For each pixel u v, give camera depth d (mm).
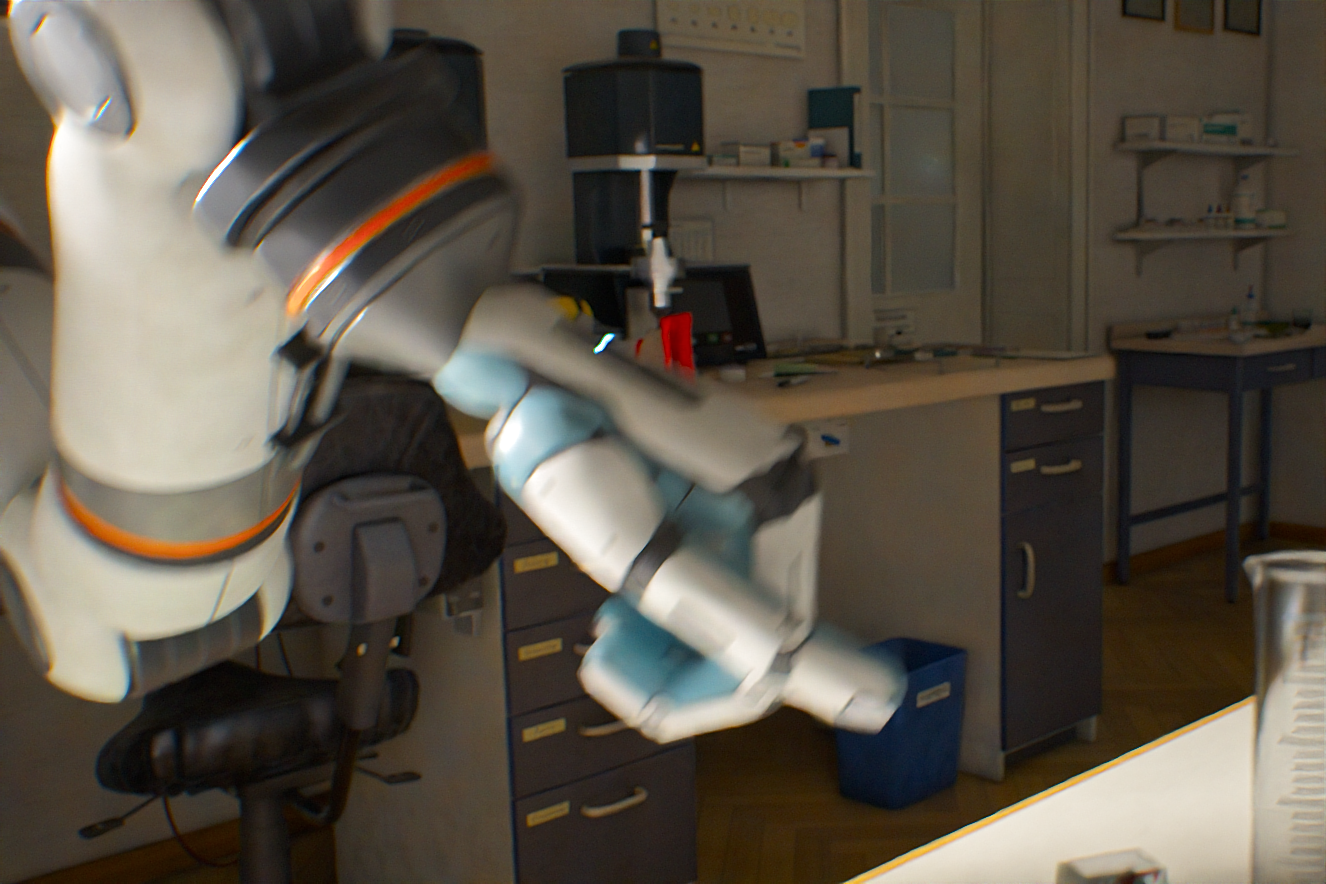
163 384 440
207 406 451
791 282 4207
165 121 352
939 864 993
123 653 574
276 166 349
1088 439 3630
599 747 2643
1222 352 5027
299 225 356
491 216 371
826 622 3848
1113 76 5222
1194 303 5736
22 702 2731
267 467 495
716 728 3934
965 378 3237
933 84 5117
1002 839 1032
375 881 2881
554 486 355
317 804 2276
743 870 3070
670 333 2797
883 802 3377
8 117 2753
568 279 3325
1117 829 1047
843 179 4089
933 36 5094
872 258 4979
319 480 2016
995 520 3443
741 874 3052
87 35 340
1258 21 5858
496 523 2306
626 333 3218
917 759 3394
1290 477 6121
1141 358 5276
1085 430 3618
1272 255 6058
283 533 553
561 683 2572
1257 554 5905
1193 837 1033
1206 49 5633
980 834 1041
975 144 5275
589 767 2632
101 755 2226
